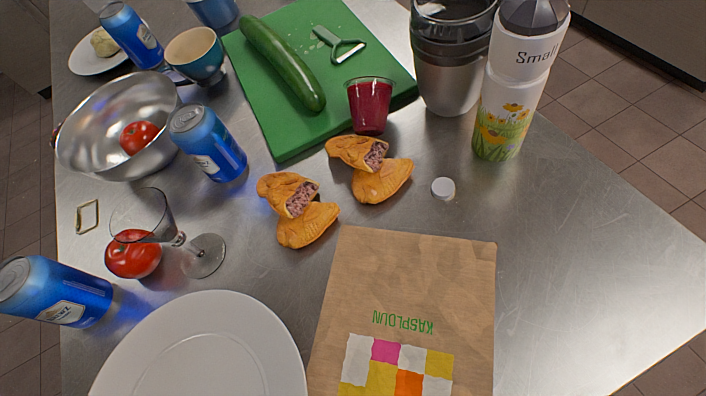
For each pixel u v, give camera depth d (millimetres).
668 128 1371
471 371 353
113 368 415
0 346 1506
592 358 339
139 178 548
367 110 481
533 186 439
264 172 541
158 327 431
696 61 1312
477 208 440
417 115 535
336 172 513
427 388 354
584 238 396
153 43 716
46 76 2249
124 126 627
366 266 431
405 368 367
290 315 422
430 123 522
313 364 387
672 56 1375
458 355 363
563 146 458
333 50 613
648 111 1425
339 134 548
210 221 516
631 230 390
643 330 342
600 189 420
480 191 451
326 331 402
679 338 333
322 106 533
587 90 1536
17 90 2554
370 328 394
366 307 406
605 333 347
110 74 772
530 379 341
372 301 408
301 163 535
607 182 422
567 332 354
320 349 393
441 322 382
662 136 1359
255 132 589
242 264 470
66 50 868
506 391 341
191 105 473
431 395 350
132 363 418
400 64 572
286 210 441
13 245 1788
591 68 1590
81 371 441
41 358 1438
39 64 2186
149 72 585
